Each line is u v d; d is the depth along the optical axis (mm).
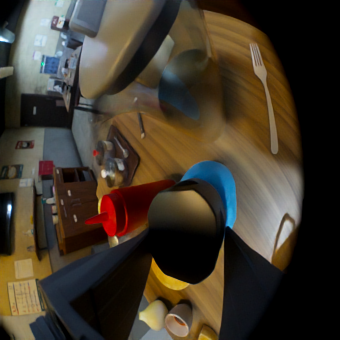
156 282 306
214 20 129
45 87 2791
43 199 1645
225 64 144
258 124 114
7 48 1128
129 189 170
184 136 236
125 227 148
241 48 106
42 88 2738
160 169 291
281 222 76
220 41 137
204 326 164
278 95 67
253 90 110
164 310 241
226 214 67
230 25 105
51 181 2141
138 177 354
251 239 126
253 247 120
